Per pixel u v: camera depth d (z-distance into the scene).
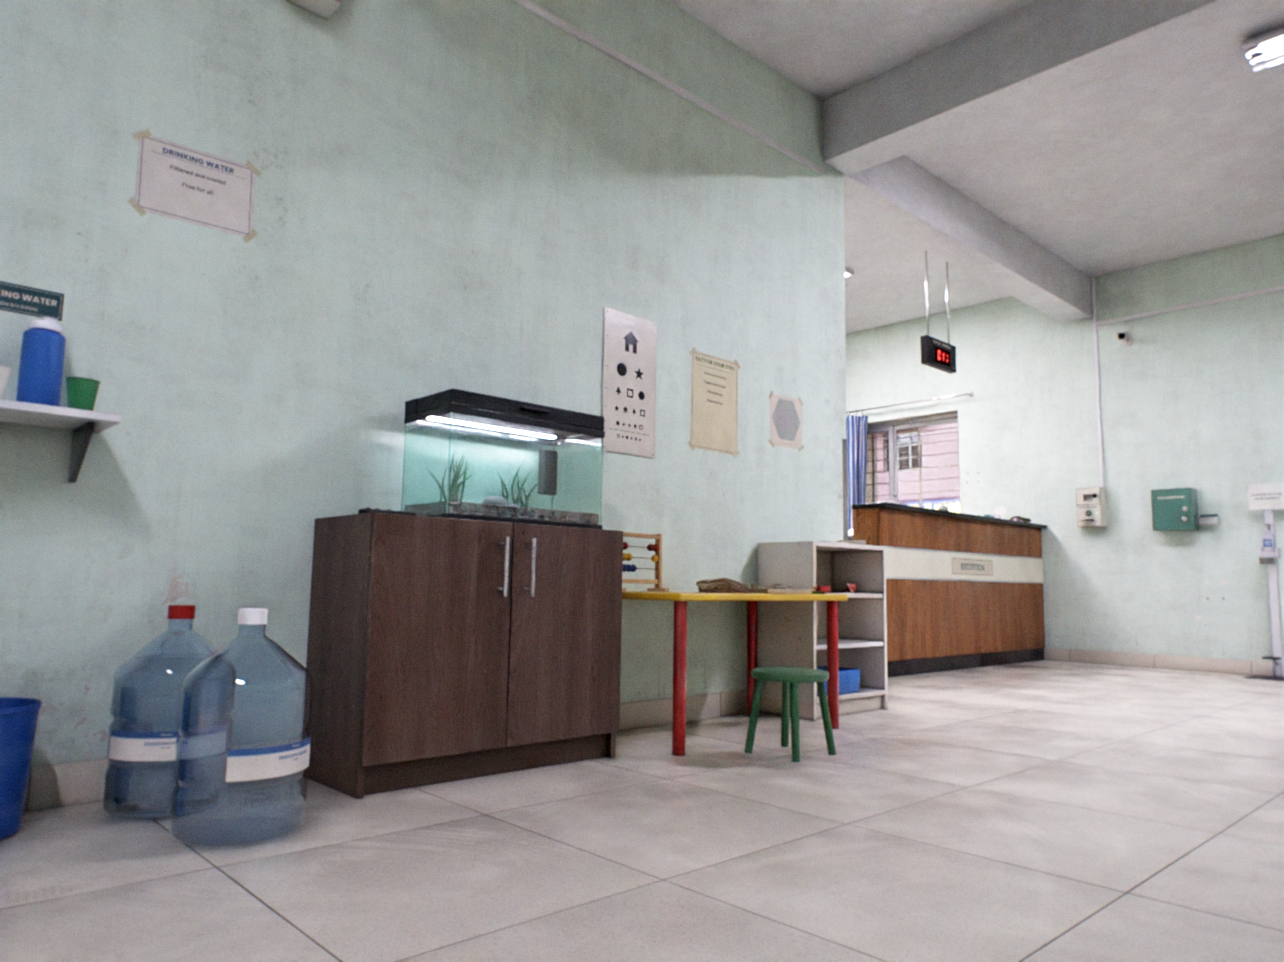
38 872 1.607
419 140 2.868
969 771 2.640
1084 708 4.111
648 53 3.646
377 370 2.708
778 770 2.608
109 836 1.836
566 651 2.635
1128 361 6.725
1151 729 3.510
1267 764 2.826
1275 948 1.355
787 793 2.319
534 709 2.541
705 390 3.740
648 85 3.633
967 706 4.114
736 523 3.819
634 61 3.566
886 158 4.433
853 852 1.811
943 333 7.886
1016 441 7.309
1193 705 4.290
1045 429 7.142
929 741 3.148
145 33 2.320
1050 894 1.580
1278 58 3.995
